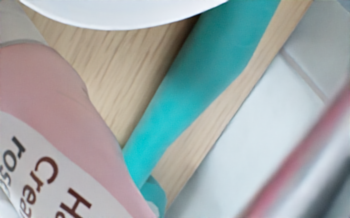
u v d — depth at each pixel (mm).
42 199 210
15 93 216
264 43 341
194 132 361
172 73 305
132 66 302
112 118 318
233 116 379
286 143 361
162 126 315
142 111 326
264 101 367
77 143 205
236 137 378
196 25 294
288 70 358
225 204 385
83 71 288
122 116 321
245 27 285
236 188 380
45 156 208
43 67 222
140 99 320
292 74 357
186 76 300
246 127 374
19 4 248
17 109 215
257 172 372
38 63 222
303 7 338
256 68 352
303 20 351
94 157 202
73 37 272
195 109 307
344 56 340
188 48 297
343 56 340
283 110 361
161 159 361
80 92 222
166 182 379
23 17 237
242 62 294
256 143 371
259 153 371
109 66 294
